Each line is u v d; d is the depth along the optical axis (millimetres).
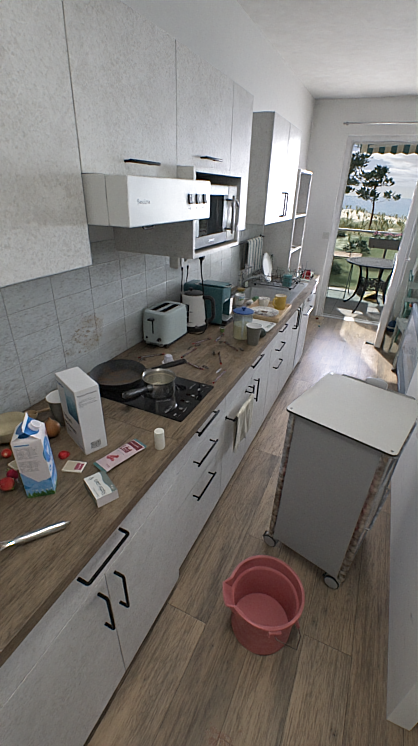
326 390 1544
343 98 3966
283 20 2194
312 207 4620
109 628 1039
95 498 903
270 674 1322
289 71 3060
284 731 1174
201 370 1624
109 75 894
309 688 1284
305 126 3959
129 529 1013
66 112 807
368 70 3020
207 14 1753
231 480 2226
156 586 1320
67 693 900
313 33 2359
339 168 4301
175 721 1190
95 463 1042
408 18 2076
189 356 1754
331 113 4093
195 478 1505
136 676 1303
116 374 1544
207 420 1475
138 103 1015
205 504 1735
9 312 1144
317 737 1161
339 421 1337
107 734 1153
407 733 1171
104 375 1532
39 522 867
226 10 1904
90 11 796
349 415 1376
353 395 1513
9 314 1147
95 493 916
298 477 1510
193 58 1204
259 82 2532
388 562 1749
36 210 799
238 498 2097
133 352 1777
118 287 1621
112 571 976
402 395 1597
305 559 1756
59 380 1056
